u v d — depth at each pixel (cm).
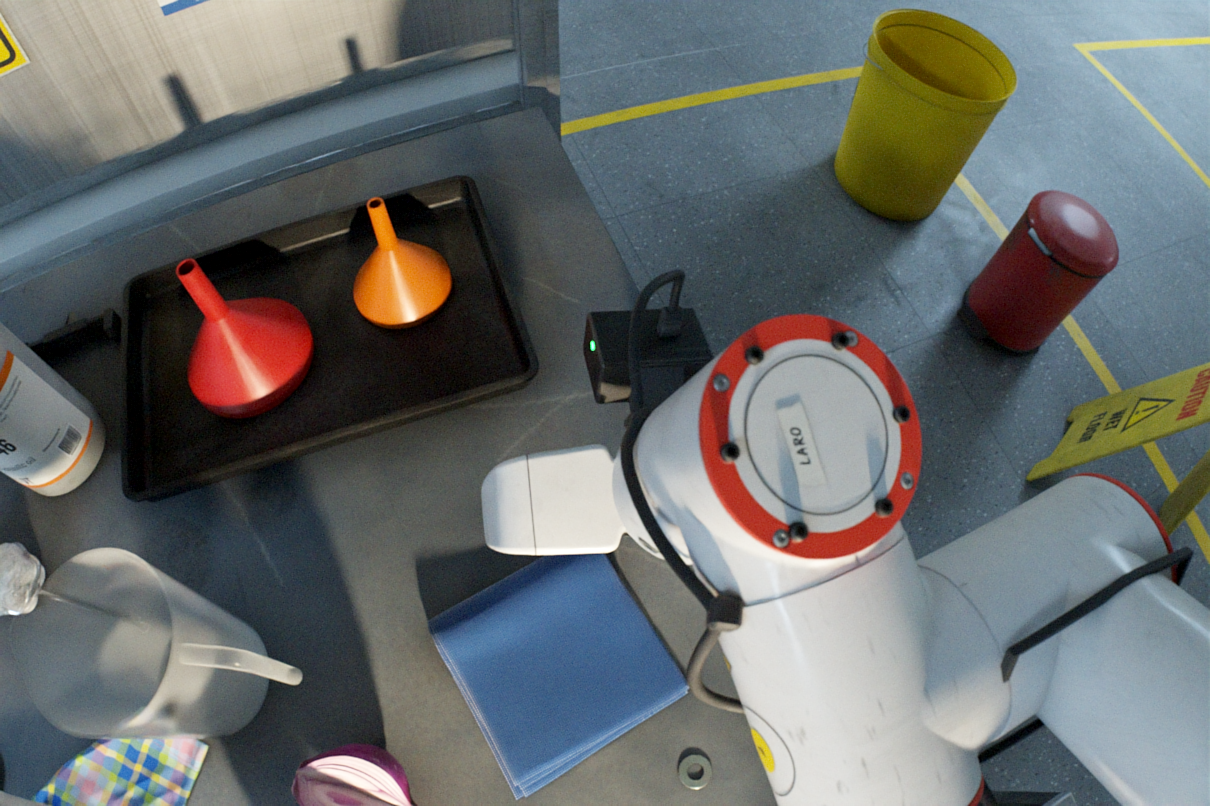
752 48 215.7
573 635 48.0
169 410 55.5
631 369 31.0
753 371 21.4
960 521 142.3
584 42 214.4
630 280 62.5
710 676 47.3
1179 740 16.7
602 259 63.5
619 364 37.5
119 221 72.4
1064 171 196.4
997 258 152.3
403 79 80.6
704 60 211.3
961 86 167.0
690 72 208.0
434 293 59.1
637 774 44.2
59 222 70.5
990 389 157.6
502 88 80.0
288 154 75.8
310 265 62.6
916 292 170.2
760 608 22.0
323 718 45.2
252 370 53.5
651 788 43.7
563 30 217.6
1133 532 23.2
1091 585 21.7
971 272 174.1
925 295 169.9
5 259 68.1
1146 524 23.3
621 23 220.2
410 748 44.5
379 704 45.8
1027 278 142.3
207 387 53.8
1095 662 20.2
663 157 189.2
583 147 190.4
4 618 46.6
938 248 177.5
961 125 147.1
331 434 51.9
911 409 22.1
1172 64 239.3
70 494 51.9
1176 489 137.7
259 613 48.4
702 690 25.4
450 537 51.5
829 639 20.9
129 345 55.8
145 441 53.8
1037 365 161.2
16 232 70.1
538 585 48.8
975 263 175.7
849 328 22.4
